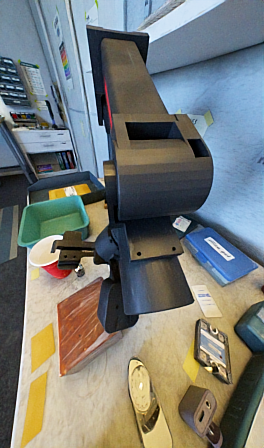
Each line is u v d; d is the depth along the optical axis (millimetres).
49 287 337
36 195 650
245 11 199
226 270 332
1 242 1303
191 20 208
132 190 73
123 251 125
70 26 1075
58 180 711
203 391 190
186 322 290
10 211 1663
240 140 371
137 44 191
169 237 111
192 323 290
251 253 438
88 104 1348
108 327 139
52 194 649
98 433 205
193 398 198
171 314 299
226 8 189
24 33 1823
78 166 2678
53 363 247
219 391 232
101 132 1291
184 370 244
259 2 186
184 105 469
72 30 1088
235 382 240
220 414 219
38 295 324
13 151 1888
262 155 338
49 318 291
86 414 214
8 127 2146
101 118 254
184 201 84
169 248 106
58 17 1215
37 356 253
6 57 1840
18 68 1920
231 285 352
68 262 183
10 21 1748
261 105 326
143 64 155
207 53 333
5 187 2118
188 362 250
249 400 197
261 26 240
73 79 1382
